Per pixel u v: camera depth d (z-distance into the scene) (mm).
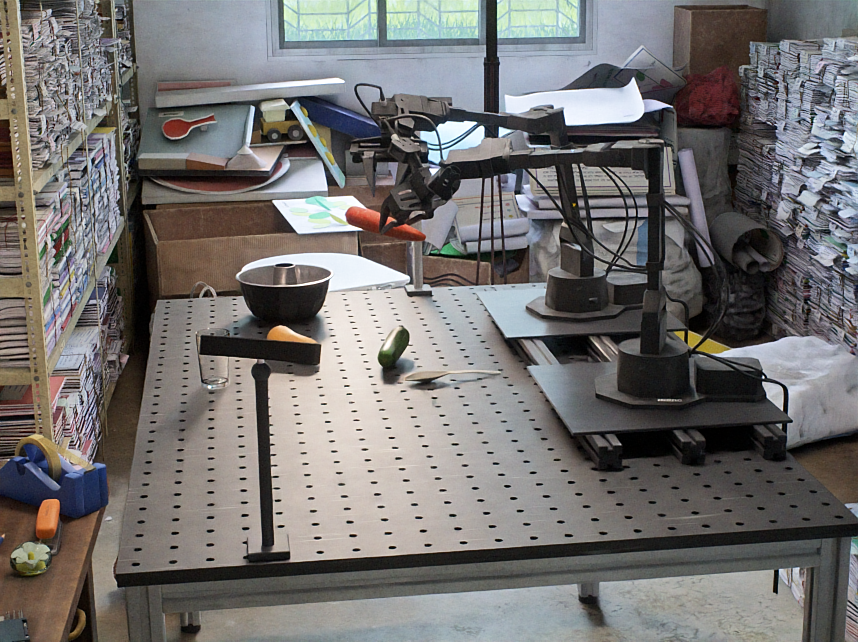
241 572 2072
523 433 2583
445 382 2869
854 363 4914
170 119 6382
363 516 2234
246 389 2840
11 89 3783
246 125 6383
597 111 6140
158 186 6222
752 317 6061
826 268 5562
